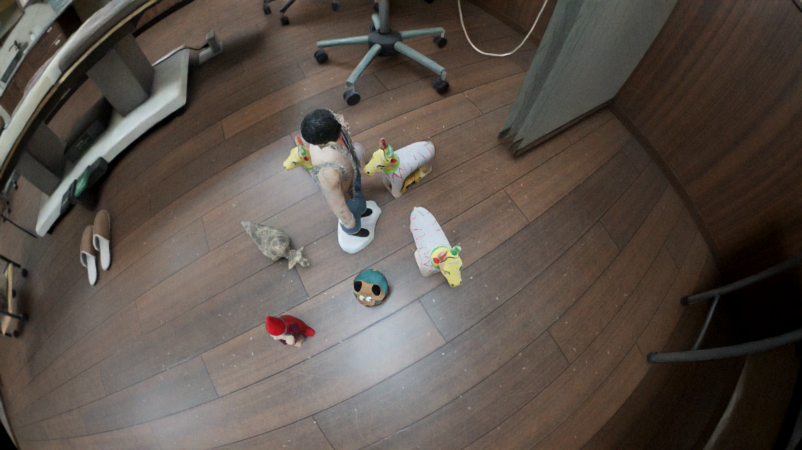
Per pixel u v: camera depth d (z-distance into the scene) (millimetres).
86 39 276
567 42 381
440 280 597
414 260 615
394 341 537
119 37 392
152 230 610
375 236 636
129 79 607
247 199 666
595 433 419
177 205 650
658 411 412
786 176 227
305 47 966
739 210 458
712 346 468
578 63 425
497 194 693
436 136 767
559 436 428
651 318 543
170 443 350
